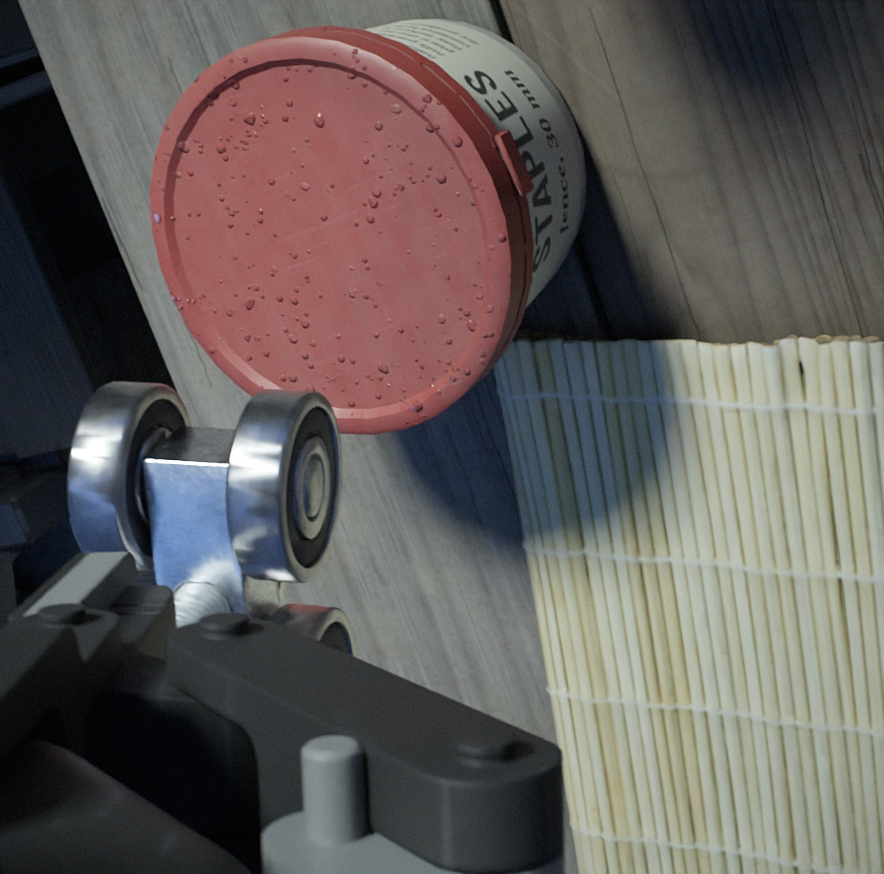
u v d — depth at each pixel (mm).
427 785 126
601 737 529
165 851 115
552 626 522
